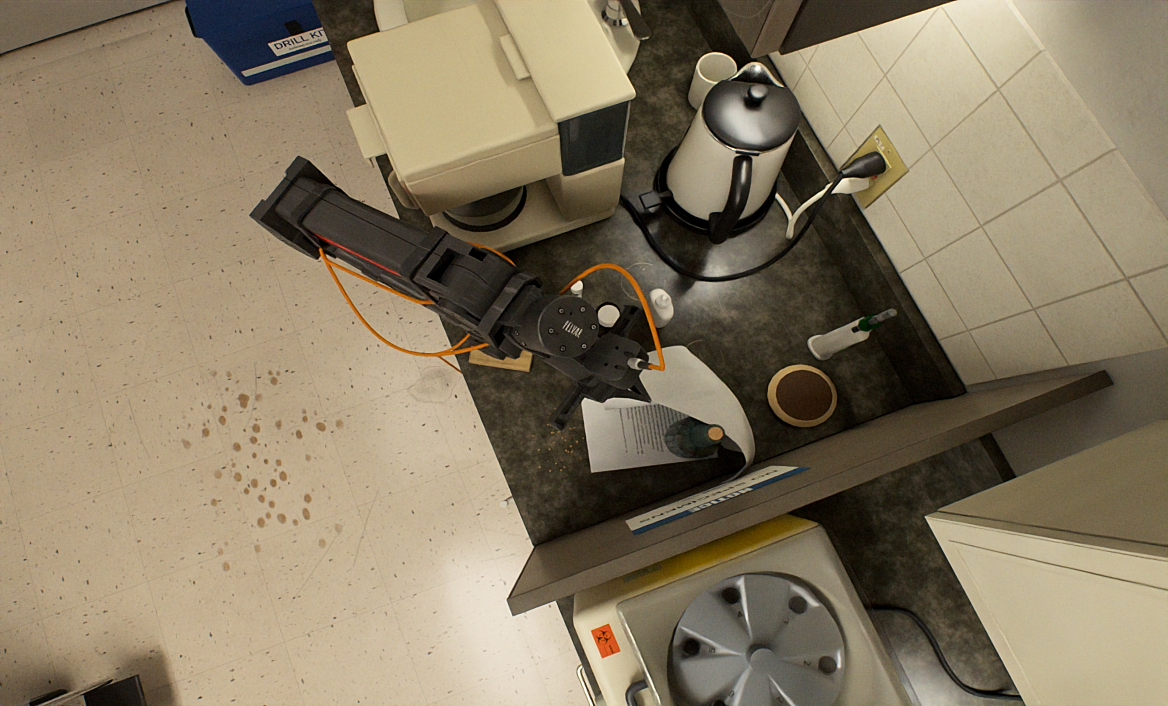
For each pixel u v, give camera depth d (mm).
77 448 1752
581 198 816
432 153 611
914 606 805
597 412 864
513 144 624
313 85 2019
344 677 1613
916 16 597
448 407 1775
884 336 865
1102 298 533
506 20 632
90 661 1623
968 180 622
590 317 550
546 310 528
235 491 1723
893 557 819
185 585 1667
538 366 880
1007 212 592
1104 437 597
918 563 817
